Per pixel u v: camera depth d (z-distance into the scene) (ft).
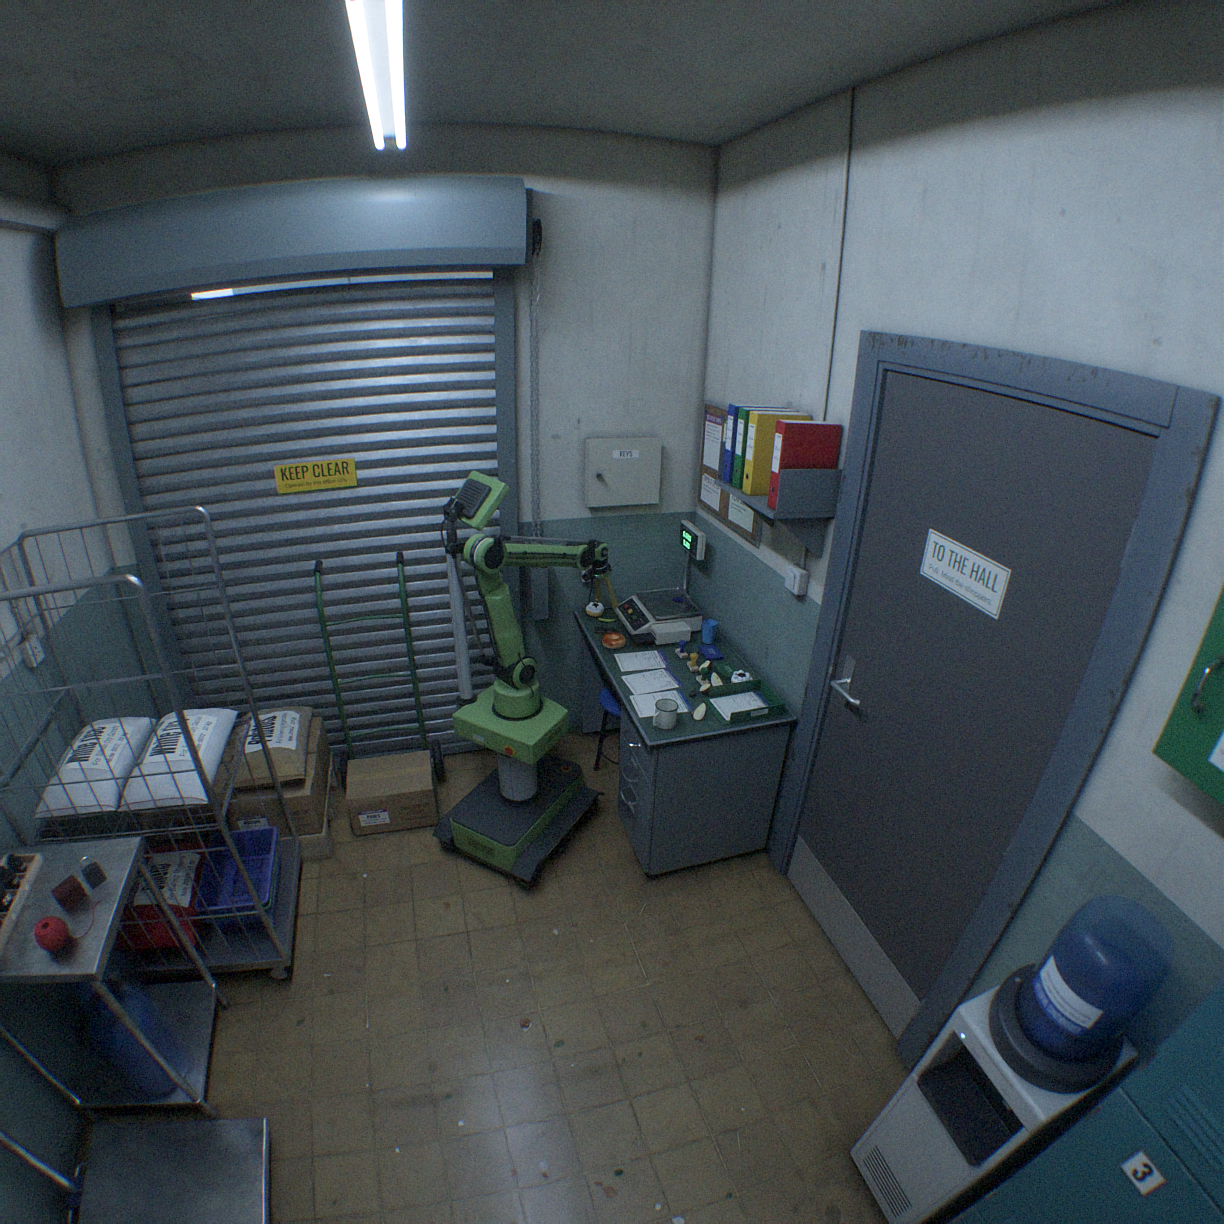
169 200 5.494
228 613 6.389
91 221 5.158
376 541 8.817
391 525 8.774
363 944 7.276
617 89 5.620
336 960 7.014
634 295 8.427
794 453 6.299
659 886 8.458
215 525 7.936
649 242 8.120
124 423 6.819
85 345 6.349
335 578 8.861
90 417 6.776
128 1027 4.044
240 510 7.956
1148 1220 1.904
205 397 7.157
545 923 7.822
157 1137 4.388
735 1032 6.512
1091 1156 2.316
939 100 4.073
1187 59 2.167
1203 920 3.048
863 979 6.919
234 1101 5.203
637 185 7.687
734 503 8.871
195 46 3.444
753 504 6.827
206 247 5.717
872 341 5.568
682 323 8.813
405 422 8.182
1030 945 4.508
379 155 6.571
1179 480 3.042
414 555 9.086
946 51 3.783
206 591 8.297
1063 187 3.327
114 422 6.762
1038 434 4.091
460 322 7.800
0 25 2.121
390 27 2.917
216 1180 4.187
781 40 4.139
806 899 8.134
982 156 3.880
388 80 4.080
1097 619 3.835
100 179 5.469
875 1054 6.183
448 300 7.631
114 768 5.432
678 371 9.142
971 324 4.466
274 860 7.069
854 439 6.101
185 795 5.348
